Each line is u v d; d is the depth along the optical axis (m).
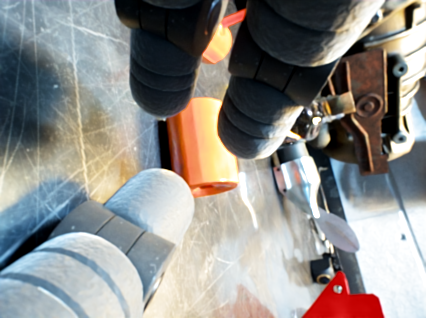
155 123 0.148
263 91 0.067
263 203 0.304
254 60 0.063
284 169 0.383
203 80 0.233
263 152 0.082
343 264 0.793
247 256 0.219
